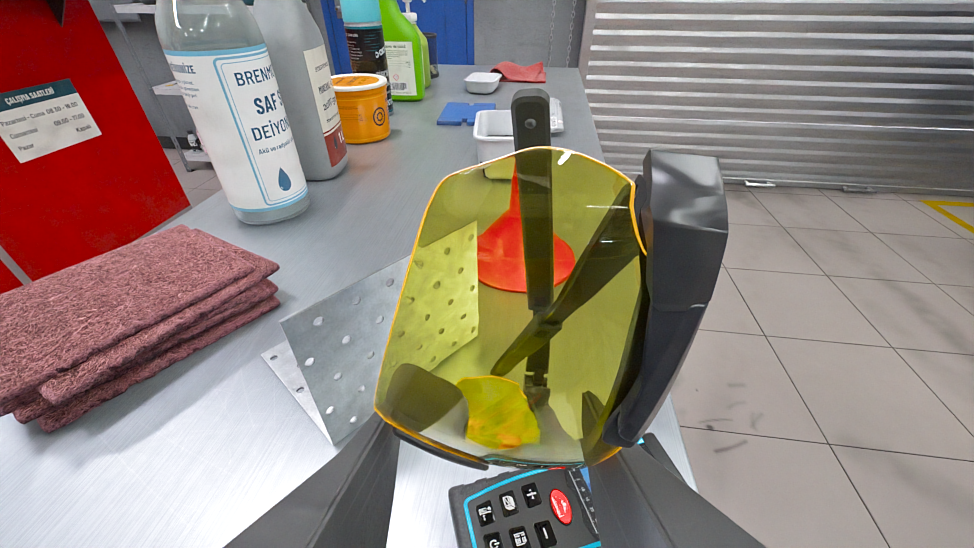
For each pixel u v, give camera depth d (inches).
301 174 17.32
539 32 92.42
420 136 26.32
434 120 29.19
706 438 47.00
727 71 89.78
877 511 40.61
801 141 96.08
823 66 86.95
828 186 100.87
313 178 20.50
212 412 9.76
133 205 66.59
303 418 9.62
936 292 68.49
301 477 8.50
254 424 9.50
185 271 11.86
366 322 8.06
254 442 9.13
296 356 7.13
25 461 8.78
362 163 22.57
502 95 35.18
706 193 2.02
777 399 51.30
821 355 57.21
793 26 83.58
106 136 61.53
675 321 2.19
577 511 7.04
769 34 85.07
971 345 58.73
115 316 10.33
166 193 72.39
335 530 2.92
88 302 10.82
